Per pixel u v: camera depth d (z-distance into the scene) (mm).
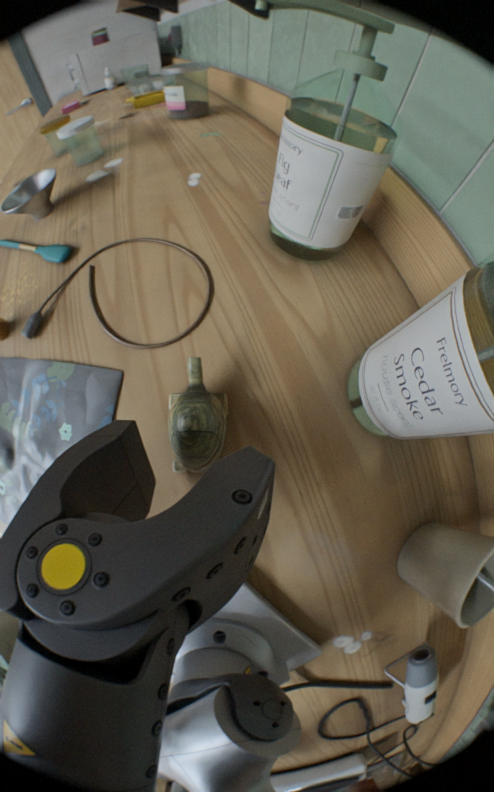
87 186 274
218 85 325
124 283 237
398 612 175
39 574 57
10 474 200
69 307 233
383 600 180
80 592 55
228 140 293
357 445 209
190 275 237
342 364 222
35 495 87
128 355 223
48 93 437
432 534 167
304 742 120
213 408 187
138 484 152
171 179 269
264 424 213
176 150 287
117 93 414
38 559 62
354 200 148
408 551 177
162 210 256
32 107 488
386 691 143
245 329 227
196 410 181
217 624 159
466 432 104
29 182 225
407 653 159
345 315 231
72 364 217
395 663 154
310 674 162
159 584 61
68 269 242
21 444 203
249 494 96
